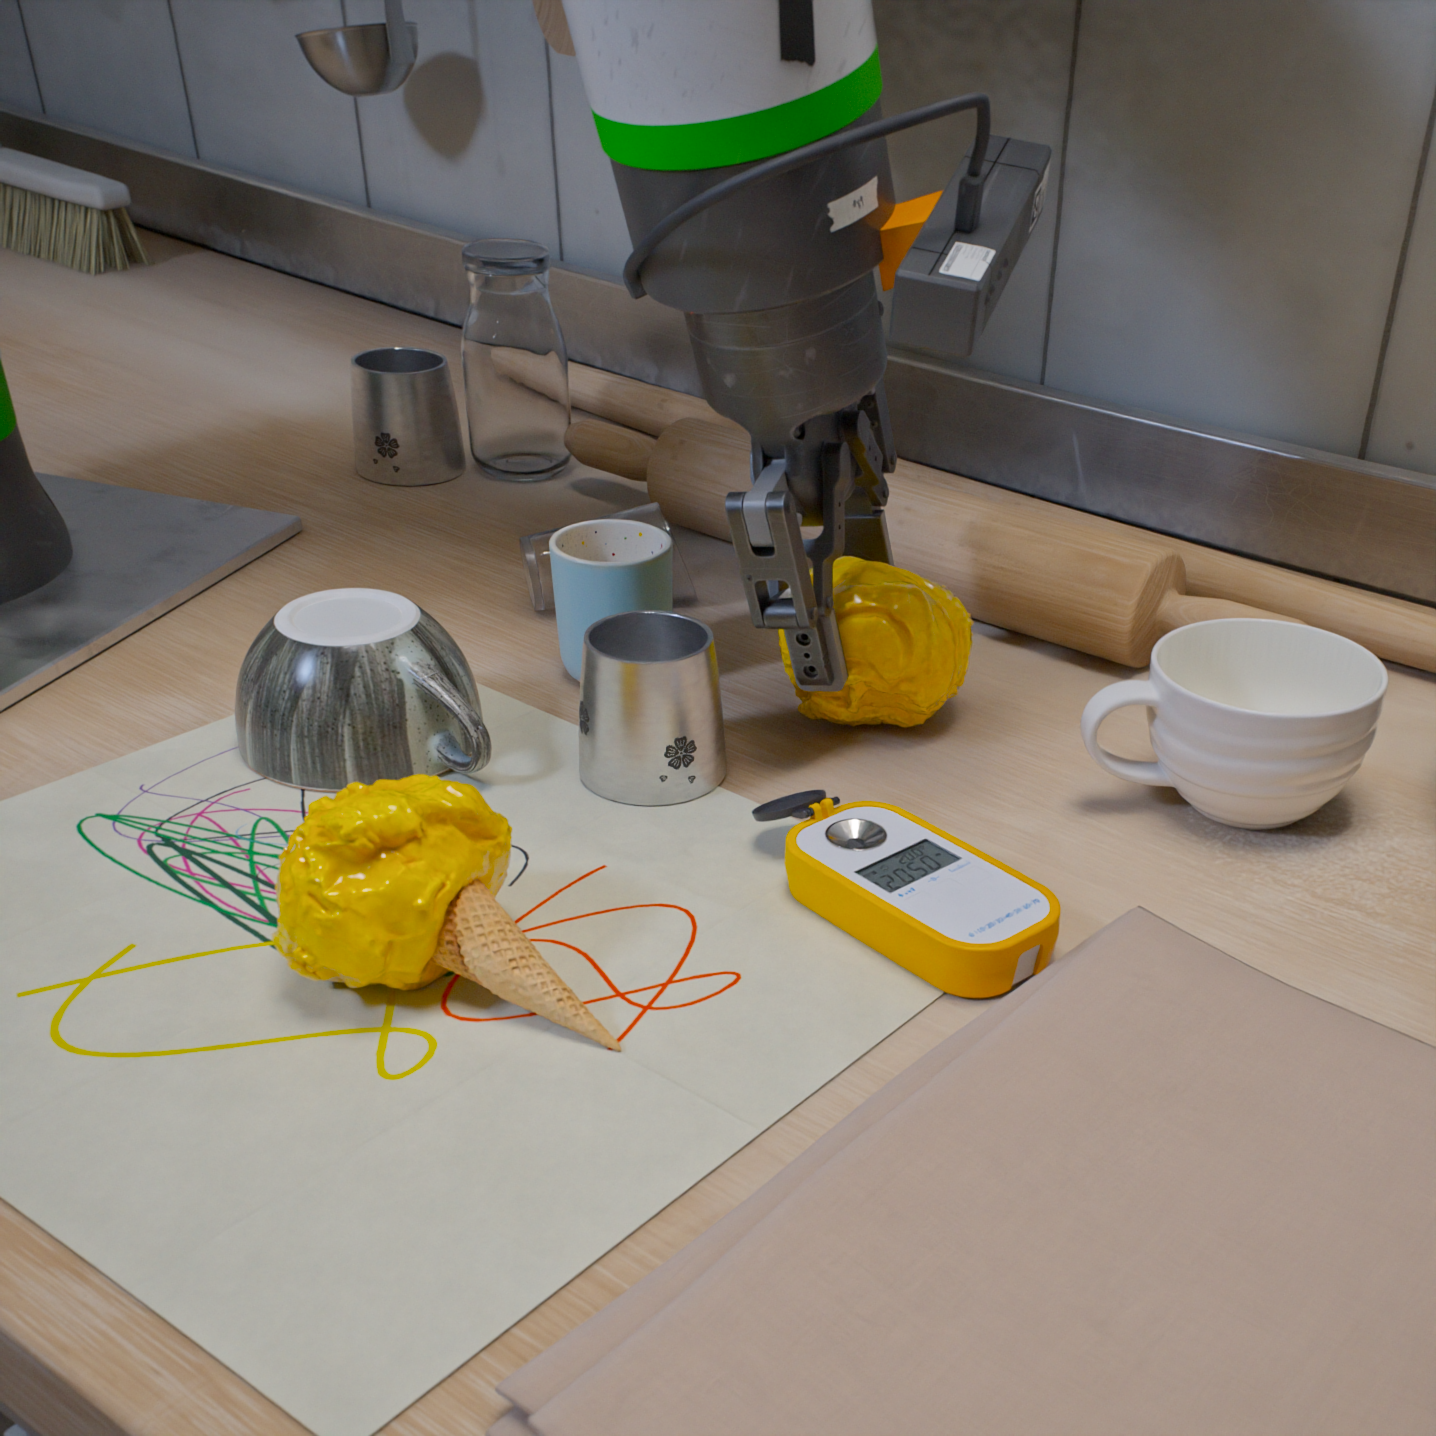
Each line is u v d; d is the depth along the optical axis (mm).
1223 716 696
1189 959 637
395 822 592
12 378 1173
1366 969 658
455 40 1256
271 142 1416
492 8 1224
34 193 1422
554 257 1278
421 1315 498
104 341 1250
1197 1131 561
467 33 1246
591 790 749
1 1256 516
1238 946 668
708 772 746
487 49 1241
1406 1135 564
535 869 695
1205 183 963
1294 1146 557
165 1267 512
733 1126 568
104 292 1350
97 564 909
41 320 1282
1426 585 948
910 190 1076
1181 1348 485
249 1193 537
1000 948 620
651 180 639
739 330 676
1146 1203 532
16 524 870
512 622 894
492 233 1306
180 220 1486
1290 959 662
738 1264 498
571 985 631
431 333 1311
